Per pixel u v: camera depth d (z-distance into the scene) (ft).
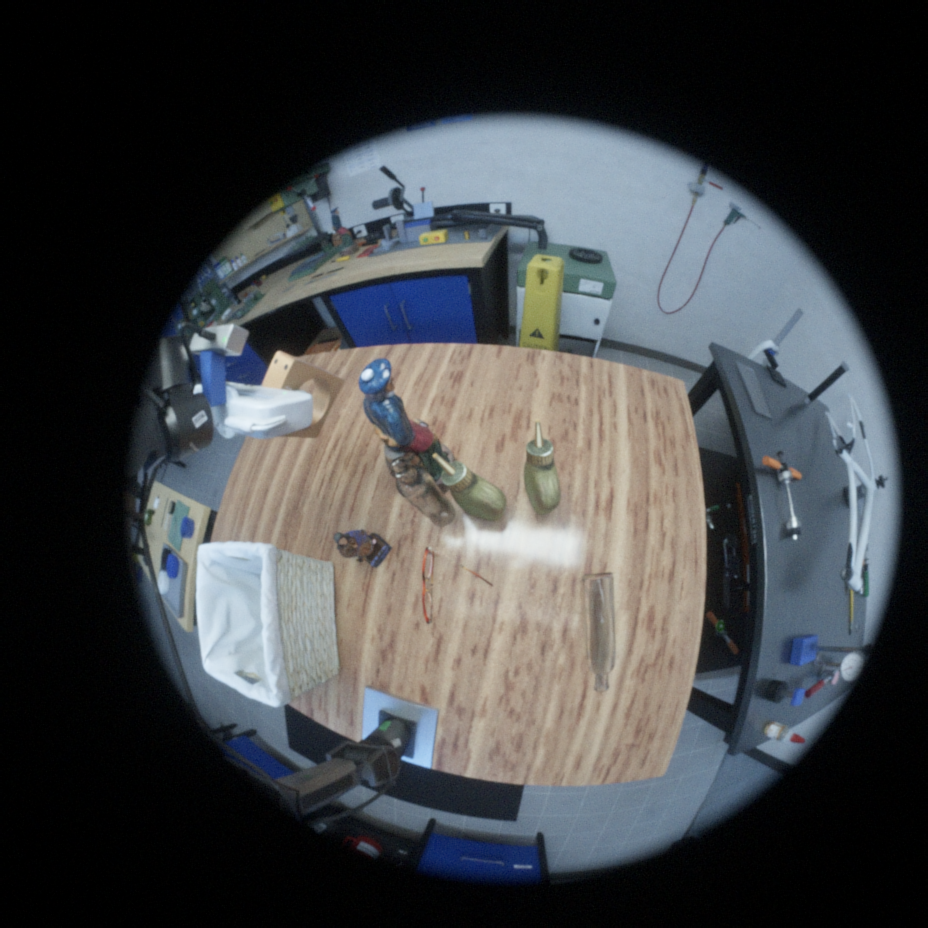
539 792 2.729
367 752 0.795
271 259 2.888
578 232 3.091
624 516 1.686
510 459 1.820
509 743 1.220
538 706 1.309
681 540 1.625
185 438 0.368
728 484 3.649
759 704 1.047
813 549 1.411
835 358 1.711
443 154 1.679
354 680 1.331
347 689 1.303
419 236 2.300
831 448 1.779
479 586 1.556
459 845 1.770
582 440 1.867
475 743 1.218
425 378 2.079
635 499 1.723
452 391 2.021
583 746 1.197
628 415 1.944
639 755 1.136
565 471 1.789
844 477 1.651
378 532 1.661
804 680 1.027
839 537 1.422
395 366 2.146
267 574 0.914
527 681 1.366
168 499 1.690
